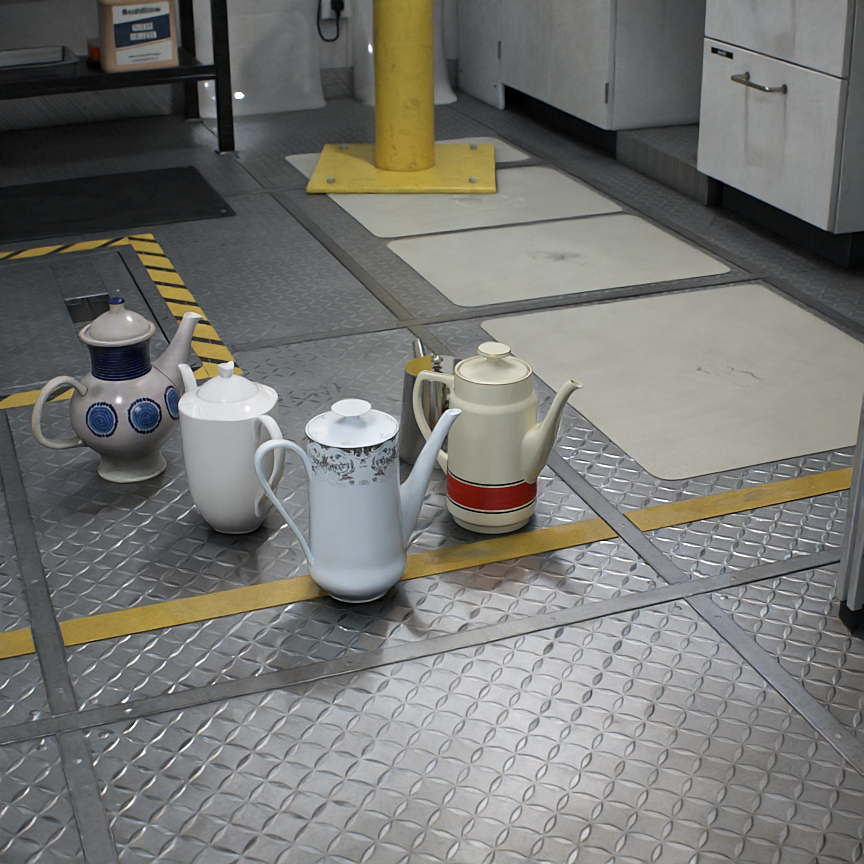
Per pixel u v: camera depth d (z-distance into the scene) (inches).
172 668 56.66
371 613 60.48
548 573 63.47
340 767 50.94
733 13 106.96
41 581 62.67
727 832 47.53
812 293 97.95
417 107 123.94
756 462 73.48
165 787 49.83
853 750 51.39
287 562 64.42
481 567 63.98
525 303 95.97
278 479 63.39
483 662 57.08
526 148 136.21
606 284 99.34
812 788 49.57
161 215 115.73
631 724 53.22
